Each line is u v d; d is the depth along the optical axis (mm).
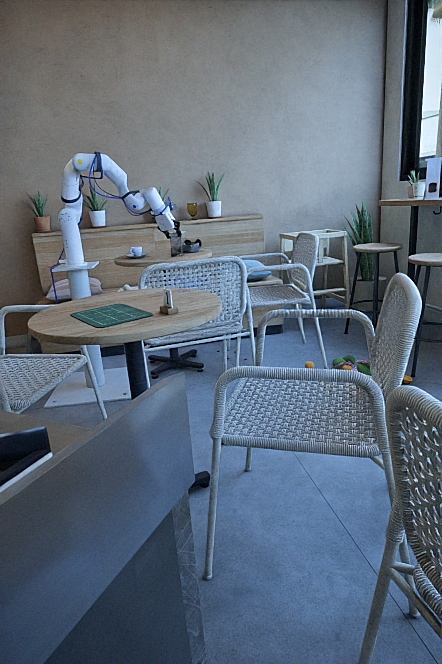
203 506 1591
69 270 2408
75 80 3201
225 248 3612
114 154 3388
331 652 1057
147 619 457
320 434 1176
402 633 1089
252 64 3414
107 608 396
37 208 3266
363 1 3454
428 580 704
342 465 1766
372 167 3836
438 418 505
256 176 3653
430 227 3345
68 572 335
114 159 3397
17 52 3083
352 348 3042
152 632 468
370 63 3593
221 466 1819
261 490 1653
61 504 324
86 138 3318
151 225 3430
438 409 512
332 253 3979
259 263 3421
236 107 3475
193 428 2137
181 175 3530
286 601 1197
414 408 550
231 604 1201
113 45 3190
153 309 1358
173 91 3352
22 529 293
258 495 1627
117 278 3499
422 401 538
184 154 3491
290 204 3777
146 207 3542
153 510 436
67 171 2336
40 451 464
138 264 2474
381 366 1343
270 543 1400
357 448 1076
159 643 482
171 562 494
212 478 1171
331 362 2824
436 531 628
